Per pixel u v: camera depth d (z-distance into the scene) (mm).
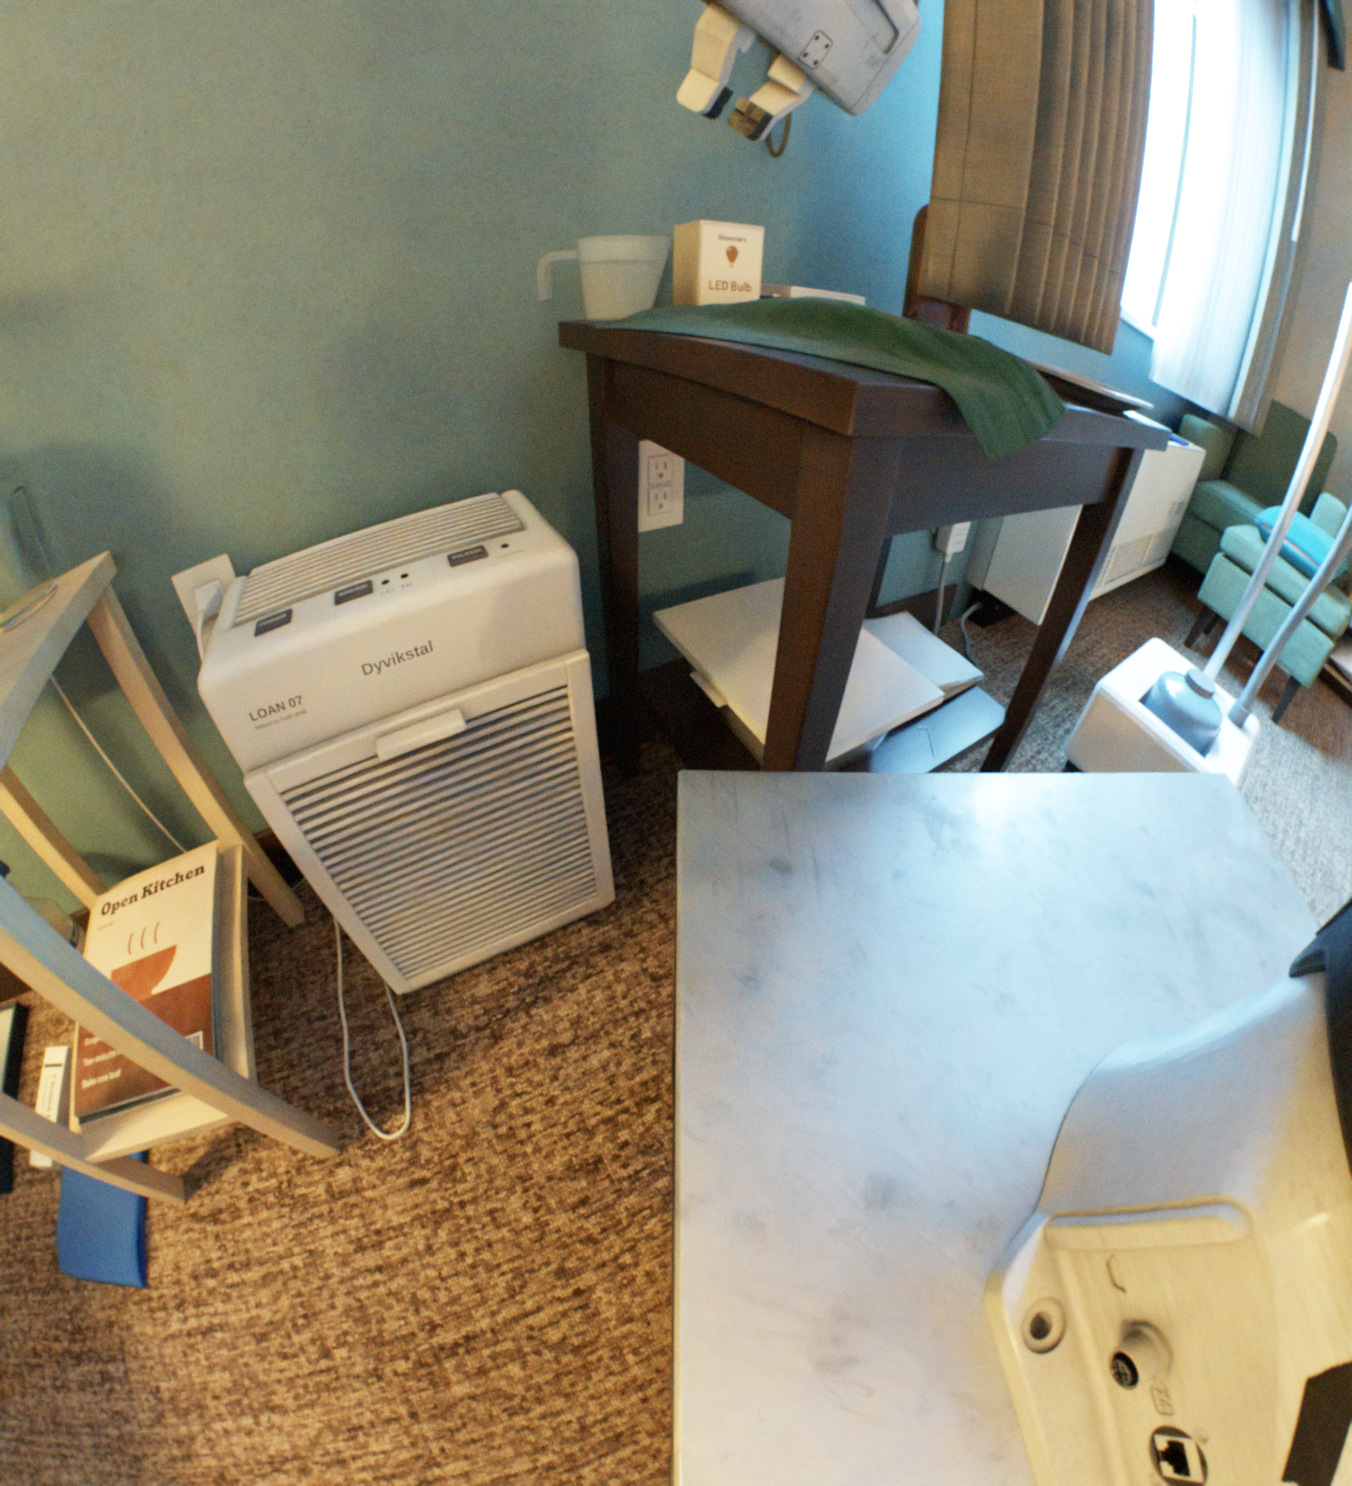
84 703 401
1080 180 325
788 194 495
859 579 322
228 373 346
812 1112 155
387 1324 339
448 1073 541
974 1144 143
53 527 300
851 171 500
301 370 386
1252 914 191
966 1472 69
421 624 360
